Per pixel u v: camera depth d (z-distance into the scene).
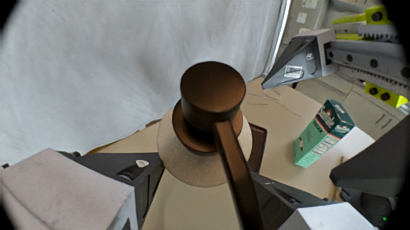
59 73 0.160
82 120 0.240
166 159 0.070
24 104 0.130
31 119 0.149
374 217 0.108
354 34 0.051
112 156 0.052
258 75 0.675
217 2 0.275
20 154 0.150
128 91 0.285
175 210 0.208
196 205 0.217
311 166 0.264
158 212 0.203
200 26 0.293
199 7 0.255
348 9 0.717
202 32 0.310
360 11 0.604
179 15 0.248
